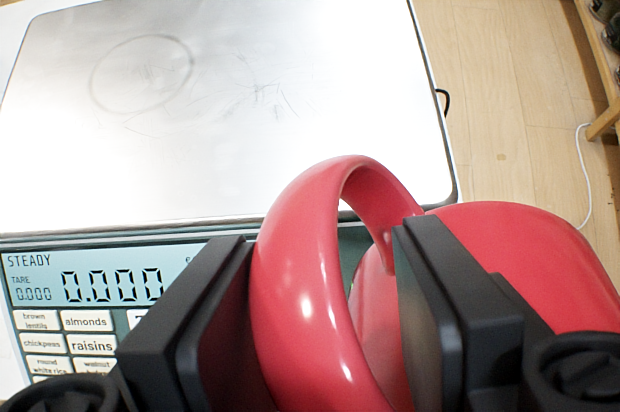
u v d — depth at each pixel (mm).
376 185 103
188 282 54
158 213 260
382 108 276
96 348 291
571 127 1324
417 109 275
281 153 269
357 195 105
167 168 270
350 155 87
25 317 289
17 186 274
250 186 263
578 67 1407
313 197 67
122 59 305
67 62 309
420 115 273
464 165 1296
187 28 311
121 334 292
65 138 284
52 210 265
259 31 305
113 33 316
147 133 280
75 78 302
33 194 270
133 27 316
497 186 1268
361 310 109
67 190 270
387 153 265
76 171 274
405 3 308
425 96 278
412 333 59
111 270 284
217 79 291
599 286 89
